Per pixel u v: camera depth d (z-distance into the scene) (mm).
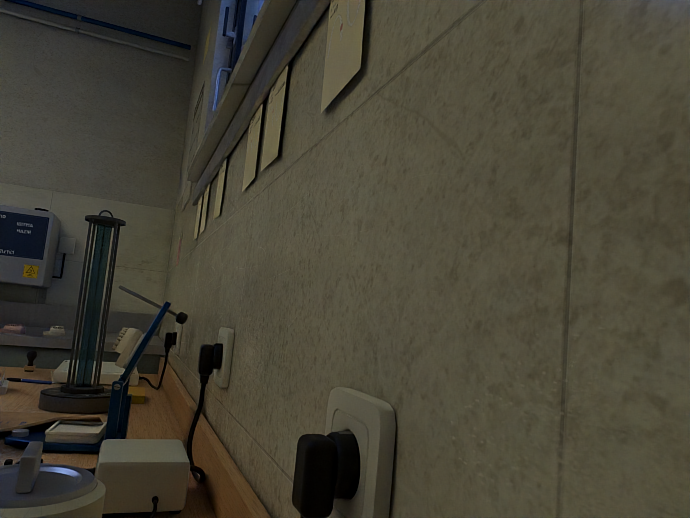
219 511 601
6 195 2292
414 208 306
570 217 194
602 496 166
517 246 219
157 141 2542
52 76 2391
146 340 864
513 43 239
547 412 192
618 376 166
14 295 2277
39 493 363
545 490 188
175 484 607
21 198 2312
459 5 288
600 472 168
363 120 399
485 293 234
